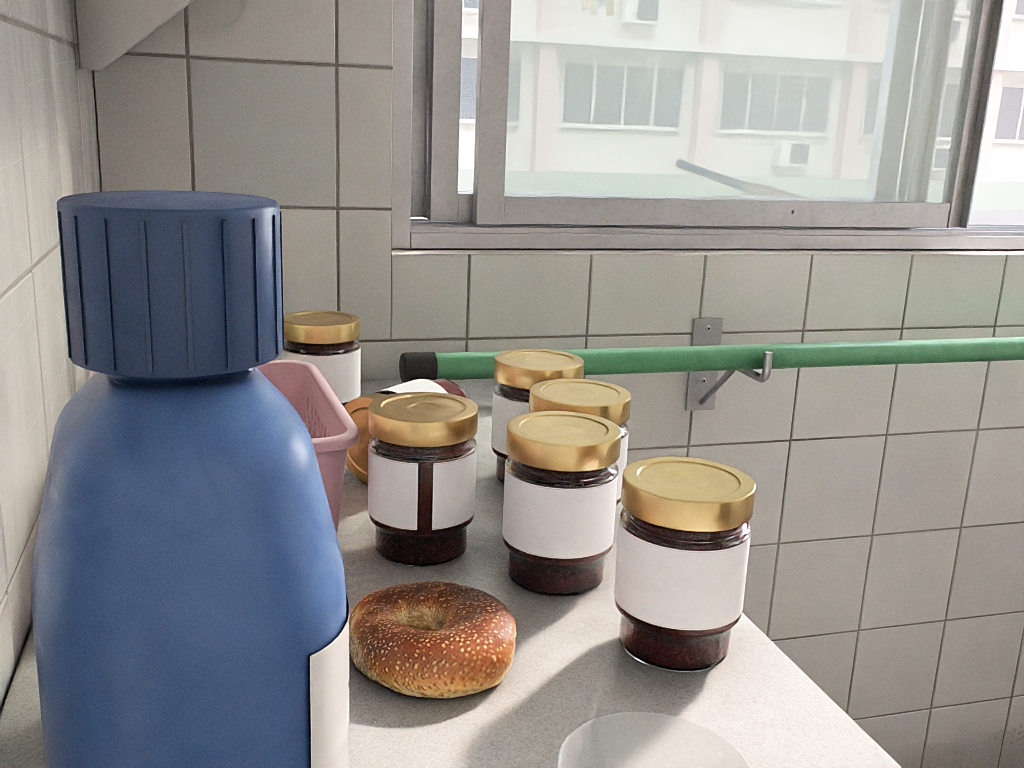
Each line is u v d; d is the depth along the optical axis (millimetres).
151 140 1024
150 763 266
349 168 1086
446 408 677
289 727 281
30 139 648
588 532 626
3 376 544
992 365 1397
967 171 1374
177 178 1041
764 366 1117
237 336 276
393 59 1103
